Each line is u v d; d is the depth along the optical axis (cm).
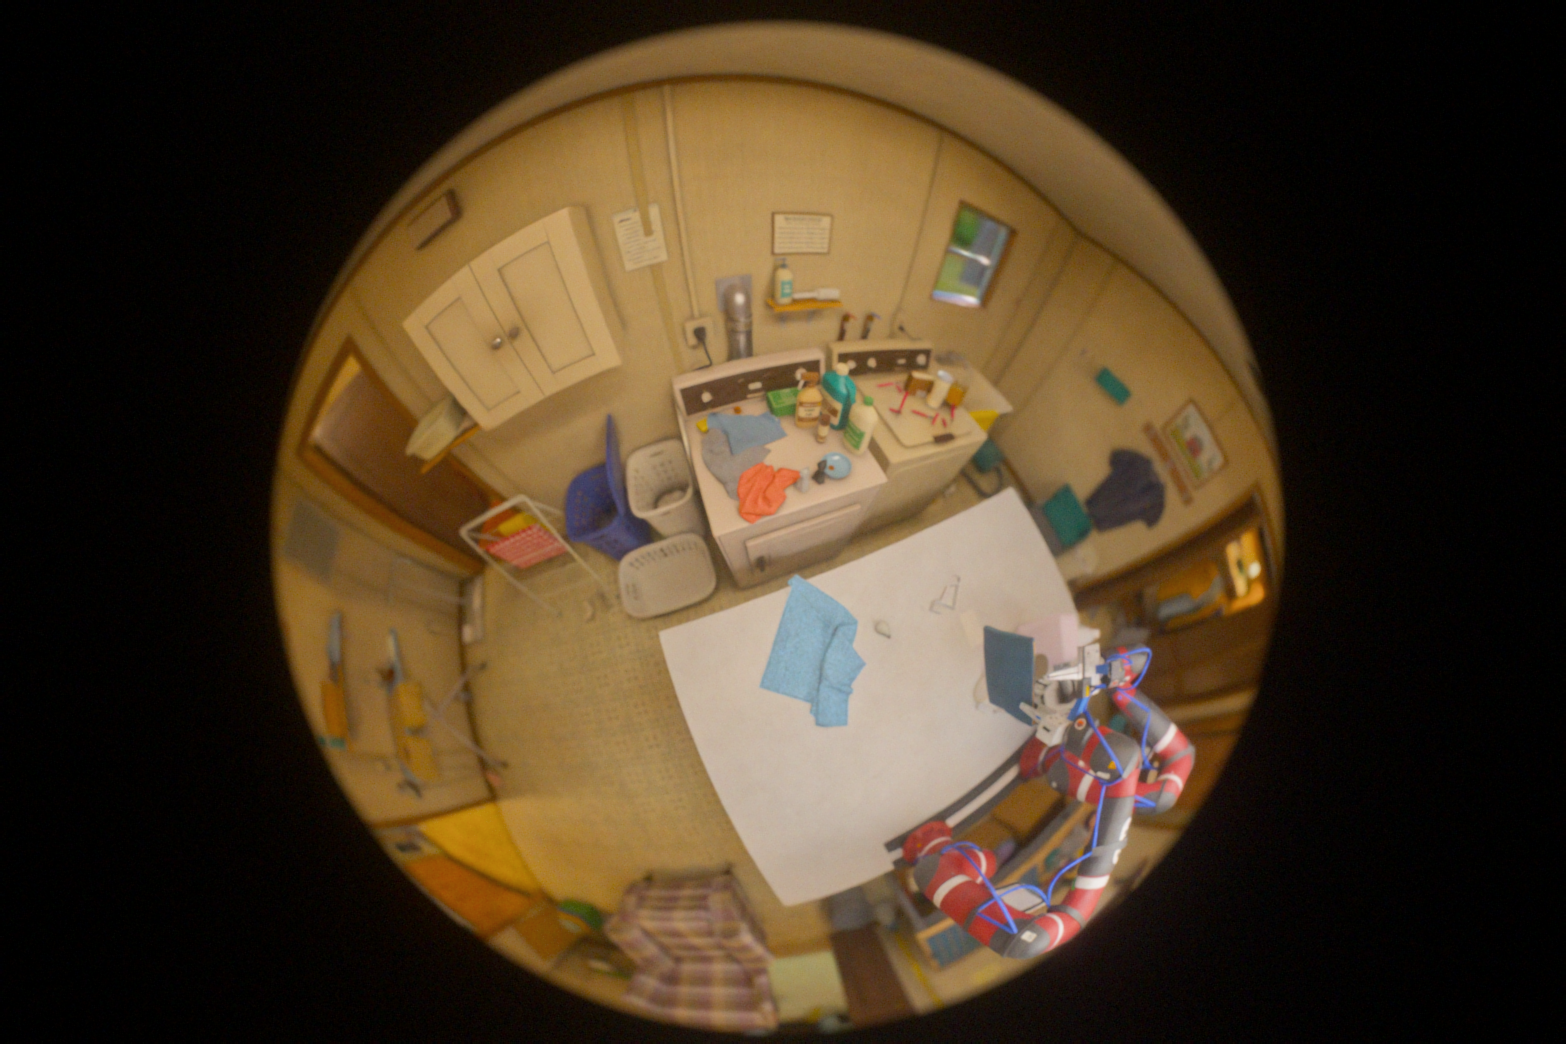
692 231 62.7
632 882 69.5
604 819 102.5
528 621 159.1
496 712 123.5
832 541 139.4
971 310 123.4
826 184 54.1
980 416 135.0
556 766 115.2
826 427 101.7
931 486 151.9
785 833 62.6
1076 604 155.6
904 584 102.8
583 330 61.0
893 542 192.1
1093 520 140.0
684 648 91.9
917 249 83.8
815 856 57.4
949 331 138.5
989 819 98.0
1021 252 78.0
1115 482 114.7
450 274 25.8
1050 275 89.7
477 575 168.6
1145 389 66.7
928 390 119.9
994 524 114.6
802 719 82.4
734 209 59.0
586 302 53.4
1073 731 26.1
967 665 88.3
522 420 96.7
